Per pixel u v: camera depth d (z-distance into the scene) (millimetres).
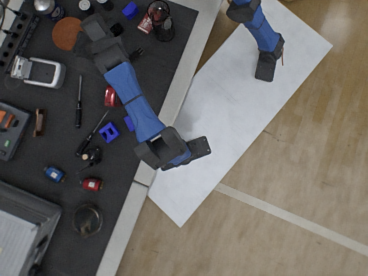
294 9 1722
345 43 1677
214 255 1517
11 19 986
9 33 883
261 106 1003
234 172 1582
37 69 947
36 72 946
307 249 1506
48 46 961
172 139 557
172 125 910
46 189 886
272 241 1518
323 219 1527
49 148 906
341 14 1707
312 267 1492
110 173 888
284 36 1041
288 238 1518
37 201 851
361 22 1694
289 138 1601
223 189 1568
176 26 957
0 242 727
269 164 1582
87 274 843
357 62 1657
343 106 1619
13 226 731
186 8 966
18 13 888
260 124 993
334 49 1674
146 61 941
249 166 1584
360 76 1643
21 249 722
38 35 969
